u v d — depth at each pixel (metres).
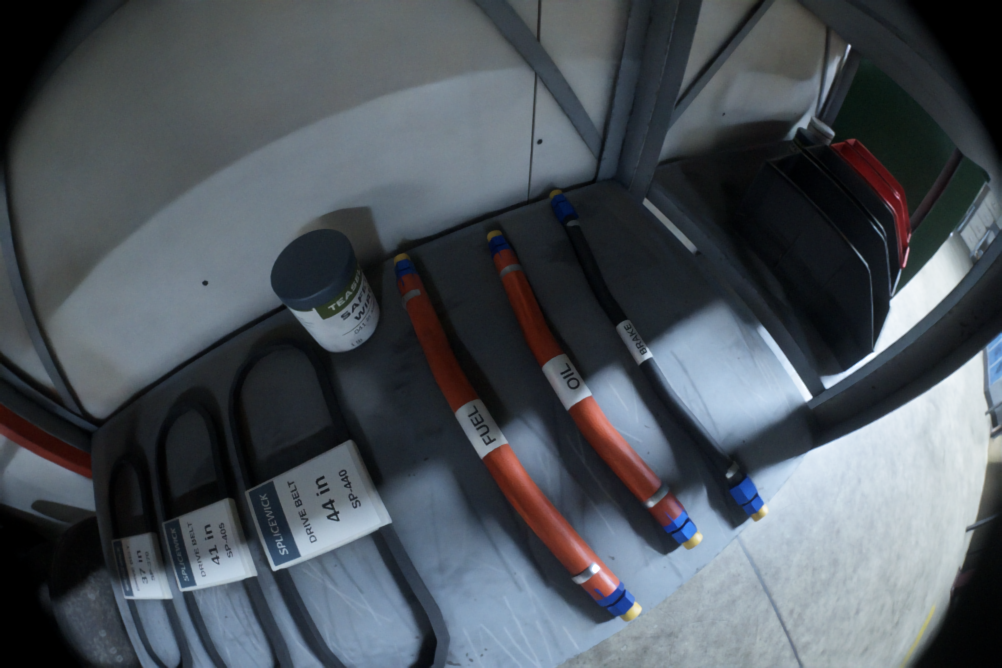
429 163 0.338
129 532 0.216
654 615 0.585
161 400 0.306
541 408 0.312
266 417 0.304
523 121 0.345
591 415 0.282
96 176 0.131
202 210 0.234
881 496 0.611
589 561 0.226
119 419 0.287
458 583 0.239
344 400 0.315
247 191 0.251
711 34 0.309
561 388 0.299
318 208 0.311
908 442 0.677
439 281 0.379
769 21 0.295
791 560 0.593
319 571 0.237
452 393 0.295
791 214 0.321
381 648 0.205
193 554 0.215
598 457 0.289
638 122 0.374
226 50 0.144
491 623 0.221
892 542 0.508
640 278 0.381
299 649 0.194
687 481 0.273
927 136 0.304
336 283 0.260
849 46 0.370
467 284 0.377
